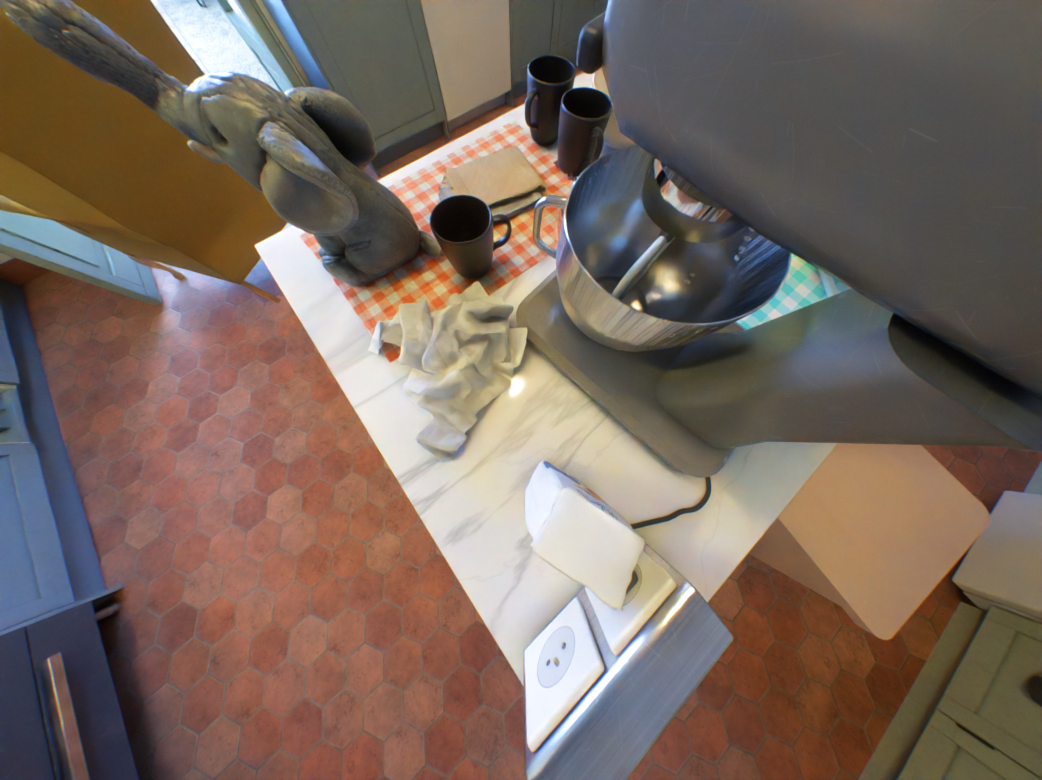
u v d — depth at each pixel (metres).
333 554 1.072
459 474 0.332
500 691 0.951
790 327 0.215
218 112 0.223
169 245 0.944
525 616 0.290
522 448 0.342
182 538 1.083
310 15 1.062
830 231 0.112
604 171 0.251
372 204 0.318
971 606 1.020
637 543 0.179
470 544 0.310
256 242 1.227
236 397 1.259
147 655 0.971
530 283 0.417
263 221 1.225
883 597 0.493
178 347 1.332
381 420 0.351
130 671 0.957
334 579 1.047
